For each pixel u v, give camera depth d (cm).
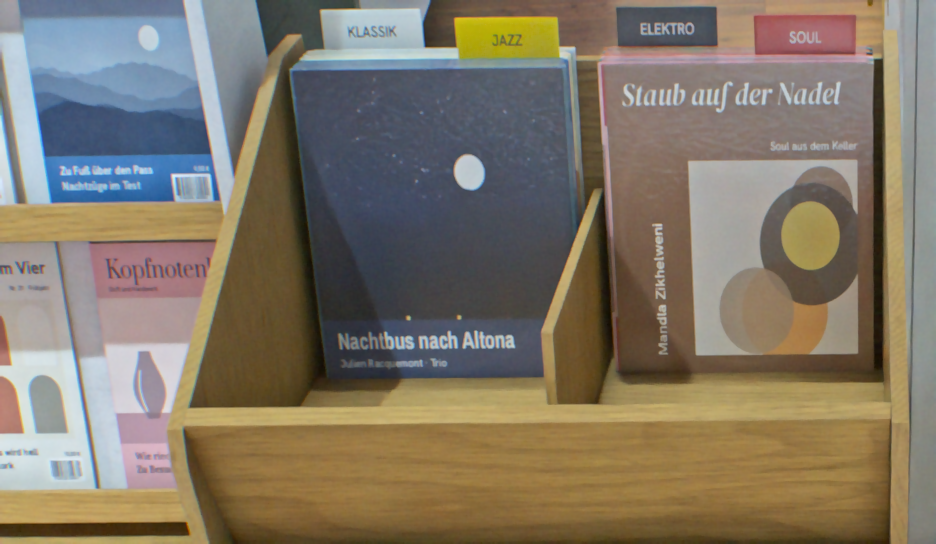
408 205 186.5
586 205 195.2
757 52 185.2
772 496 163.5
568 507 164.2
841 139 185.5
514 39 183.7
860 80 183.2
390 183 185.5
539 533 167.0
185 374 158.2
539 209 186.9
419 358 193.0
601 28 392.6
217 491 161.5
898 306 163.6
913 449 262.4
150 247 196.0
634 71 182.4
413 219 187.0
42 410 203.3
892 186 172.4
